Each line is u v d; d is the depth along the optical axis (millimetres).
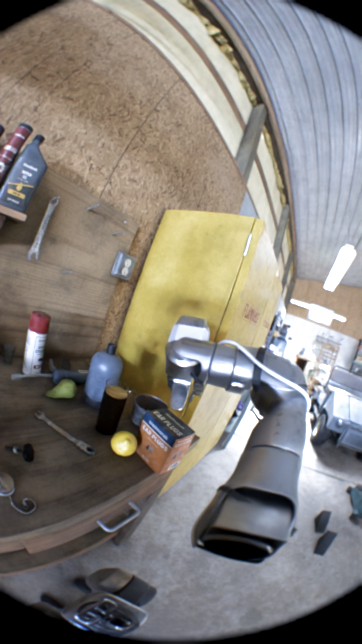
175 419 432
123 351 967
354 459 1685
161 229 952
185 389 300
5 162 293
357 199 2588
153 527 728
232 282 731
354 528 483
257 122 1502
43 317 511
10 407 351
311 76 813
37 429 342
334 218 3540
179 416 762
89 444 381
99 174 636
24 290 549
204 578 376
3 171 303
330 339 7230
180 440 367
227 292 736
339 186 2553
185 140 885
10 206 359
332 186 2653
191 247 846
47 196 501
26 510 146
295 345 8272
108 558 424
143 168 776
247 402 1764
